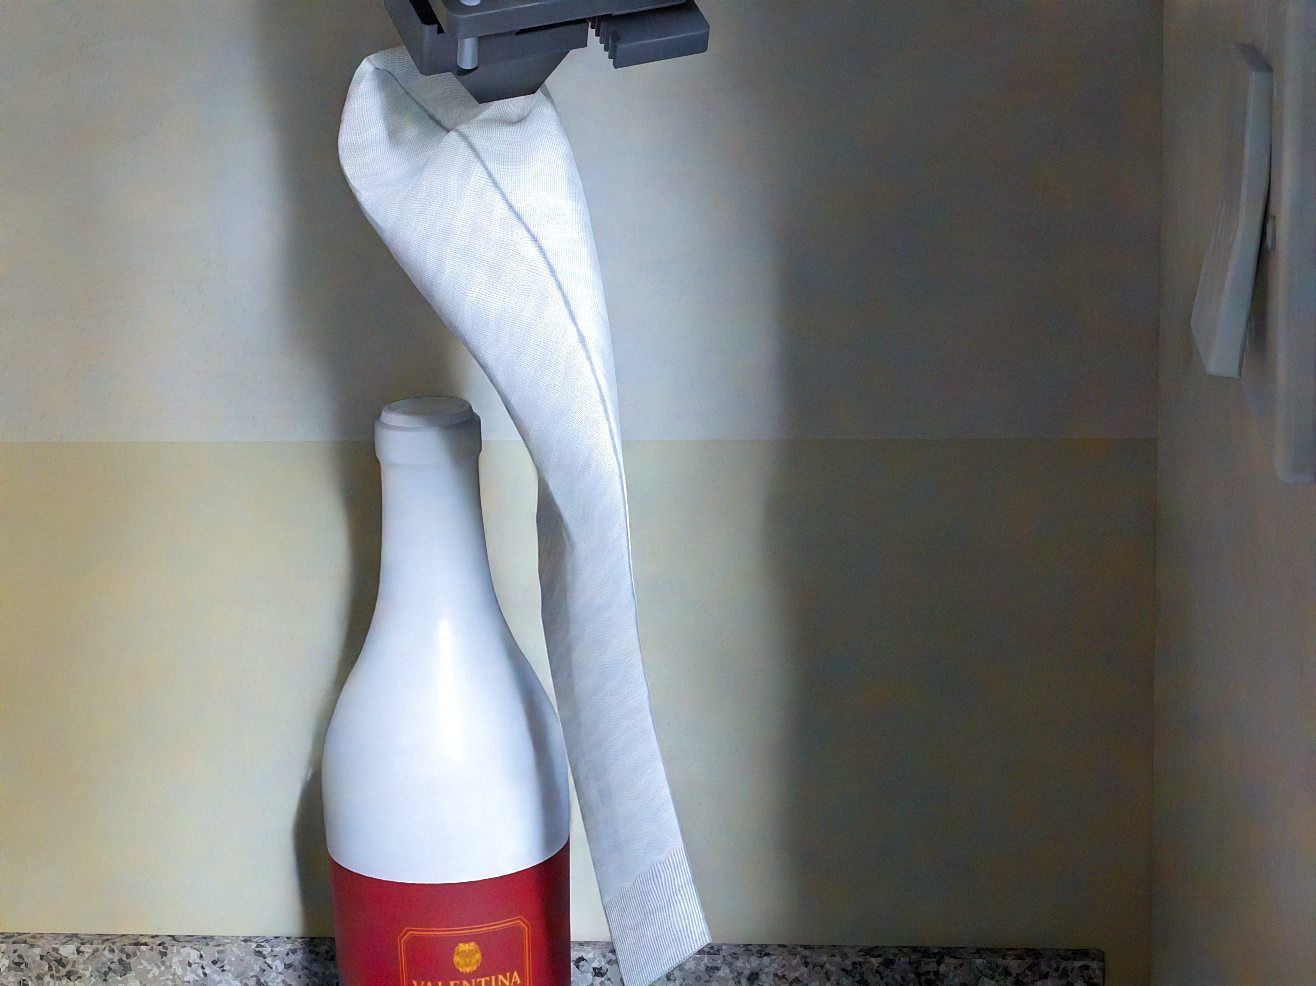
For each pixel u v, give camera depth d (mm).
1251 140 518
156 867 1094
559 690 880
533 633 1055
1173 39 925
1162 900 990
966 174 997
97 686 1078
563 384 802
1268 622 618
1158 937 1013
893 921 1068
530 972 962
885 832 1060
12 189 1034
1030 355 1010
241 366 1041
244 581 1062
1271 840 612
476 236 789
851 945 1069
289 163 1021
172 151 1024
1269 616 616
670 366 1025
